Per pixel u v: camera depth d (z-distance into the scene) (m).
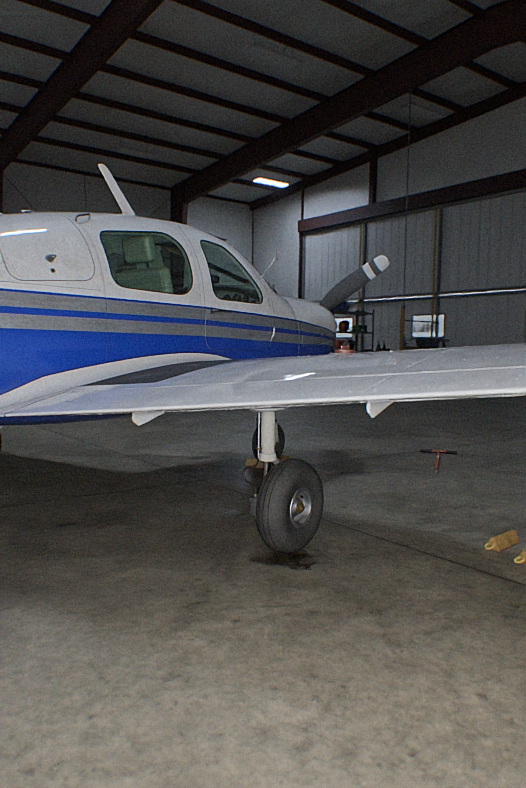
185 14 12.157
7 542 3.056
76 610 2.285
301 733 1.575
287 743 1.534
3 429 7.096
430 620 2.245
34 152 18.657
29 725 1.591
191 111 16.328
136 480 4.509
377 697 1.743
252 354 4.049
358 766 1.453
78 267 3.010
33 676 1.826
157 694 1.741
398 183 18.863
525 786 1.395
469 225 16.989
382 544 3.113
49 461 5.193
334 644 2.052
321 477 4.711
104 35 12.123
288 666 1.905
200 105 16.011
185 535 3.212
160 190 22.096
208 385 2.422
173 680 1.816
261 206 23.971
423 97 15.749
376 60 14.150
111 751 1.494
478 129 16.655
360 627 2.180
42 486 4.274
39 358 2.849
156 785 1.380
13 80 14.192
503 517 3.653
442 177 17.625
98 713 1.647
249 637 2.092
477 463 5.397
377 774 1.427
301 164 20.458
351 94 15.316
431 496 4.151
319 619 2.239
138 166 20.099
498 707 1.703
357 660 1.948
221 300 3.779
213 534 3.237
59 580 2.573
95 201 20.724
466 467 5.204
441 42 13.238
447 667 1.914
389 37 13.249
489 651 2.020
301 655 1.975
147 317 3.308
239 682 1.810
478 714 1.669
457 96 16.090
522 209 15.779
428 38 13.398
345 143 18.879
